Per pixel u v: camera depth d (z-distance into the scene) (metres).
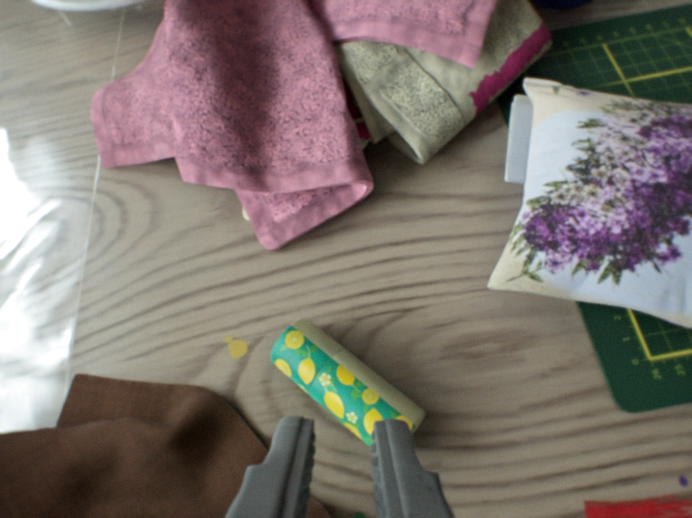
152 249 0.253
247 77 0.235
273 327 0.224
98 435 0.199
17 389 0.229
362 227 0.240
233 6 0.257
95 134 0.272
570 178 0.186
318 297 0.227
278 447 0.124
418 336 0.212
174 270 0.245
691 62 0.251
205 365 0.221
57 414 0.220
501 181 0.240
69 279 0.252
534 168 0.204
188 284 0.240
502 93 0.259
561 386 0.195
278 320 0.225
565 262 0.177
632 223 0.173
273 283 0.234
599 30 0.269
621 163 0.183
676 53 0.255
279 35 0.247
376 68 0.239
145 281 0.245
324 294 0.227
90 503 0.191
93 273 0.251
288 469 0.110
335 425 0.201
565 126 0.202
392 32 0.232
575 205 0.180
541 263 0.180
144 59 0.308
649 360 0.191
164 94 0.247
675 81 0.247
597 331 0.199
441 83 0.237
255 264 0.240
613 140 0.189
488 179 0.241
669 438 0.181
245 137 0.231
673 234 0.169
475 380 0.201
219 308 0.232
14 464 0.194
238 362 0.219
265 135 0.236
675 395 0.184
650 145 0.185
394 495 0.102
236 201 0.258
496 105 0.261
